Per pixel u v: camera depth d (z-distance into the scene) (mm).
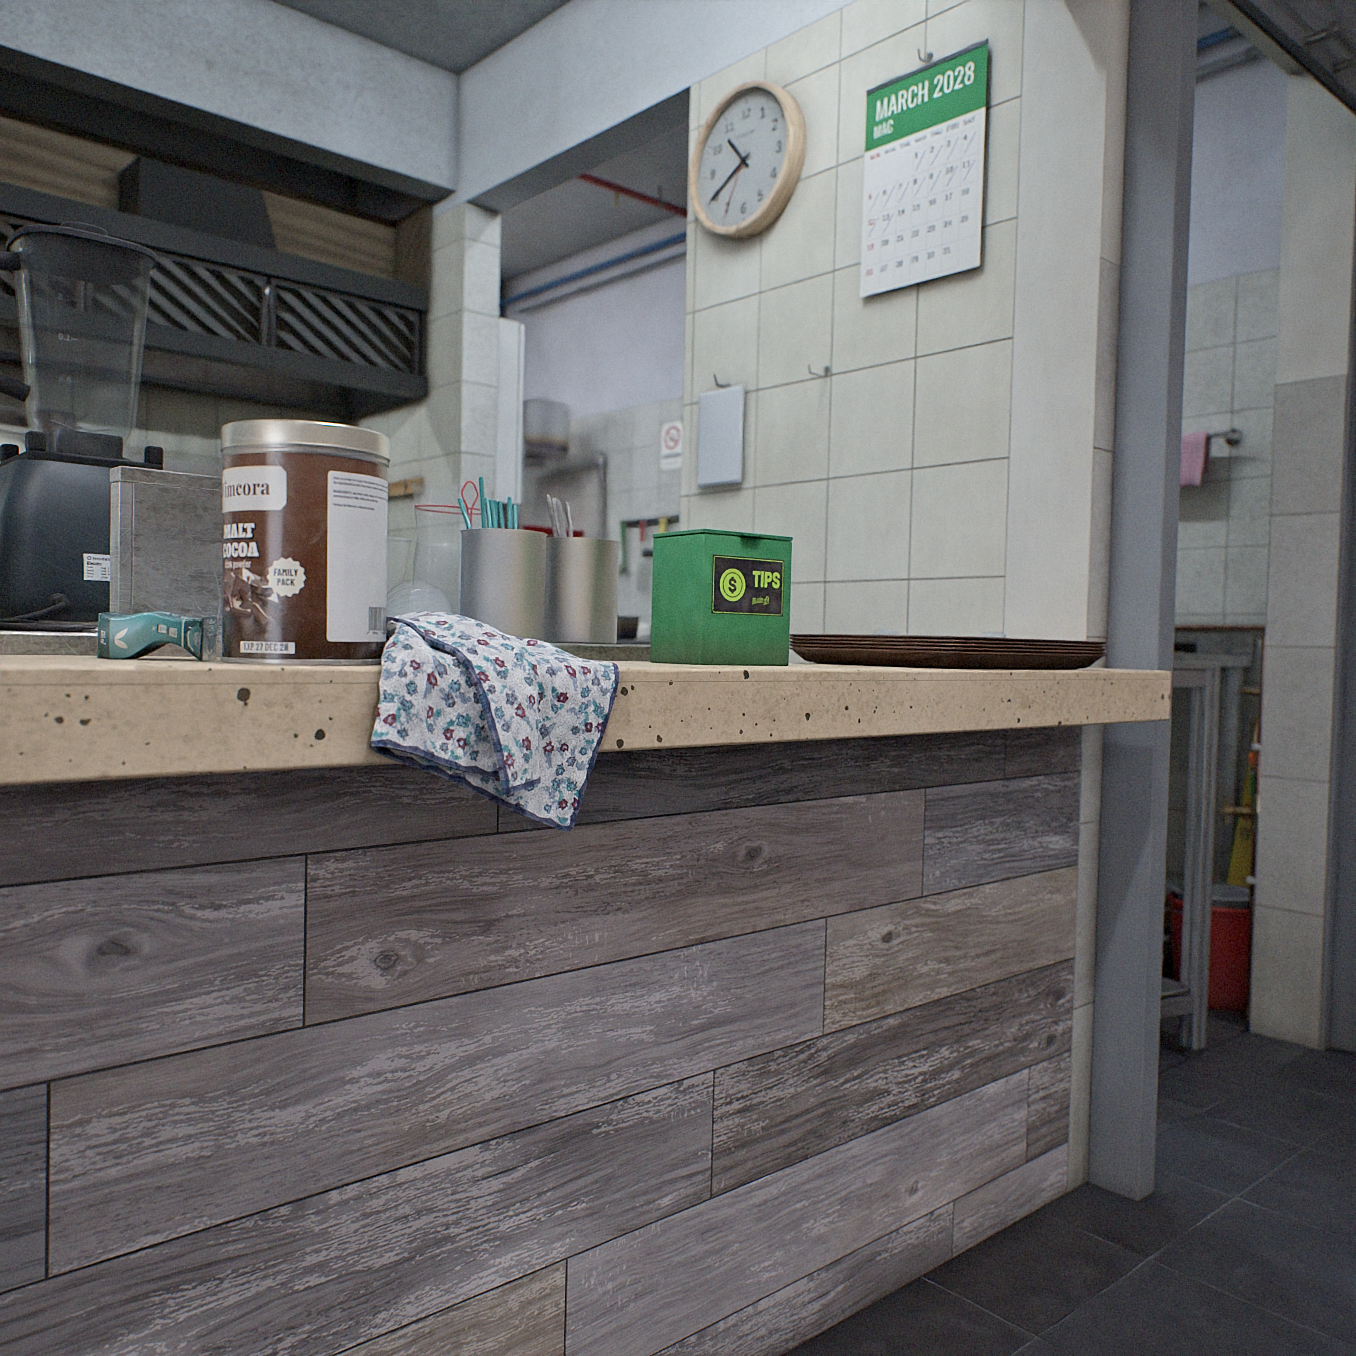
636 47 2674
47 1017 859
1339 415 2547
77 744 736
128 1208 903
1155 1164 1980
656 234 5377
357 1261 1035
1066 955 1836
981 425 1982
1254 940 2684
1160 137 1813
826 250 2243
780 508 2335
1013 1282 1599
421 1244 1078
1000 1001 1715
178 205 2923
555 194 5063
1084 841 1860
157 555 1054
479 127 3181
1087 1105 1899
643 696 1048
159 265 2905
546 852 1155
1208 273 3472
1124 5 1840
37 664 727
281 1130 983
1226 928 2833
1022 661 1494
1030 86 1911
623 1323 1247
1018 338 1928
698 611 1270
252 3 2869
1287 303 2628
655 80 2624
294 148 3012
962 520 2011
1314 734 2586
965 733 1629
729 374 2445
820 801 1428
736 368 2429
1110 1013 1877
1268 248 3344
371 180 3211
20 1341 856
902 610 2108
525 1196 1154
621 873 1221
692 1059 1300
